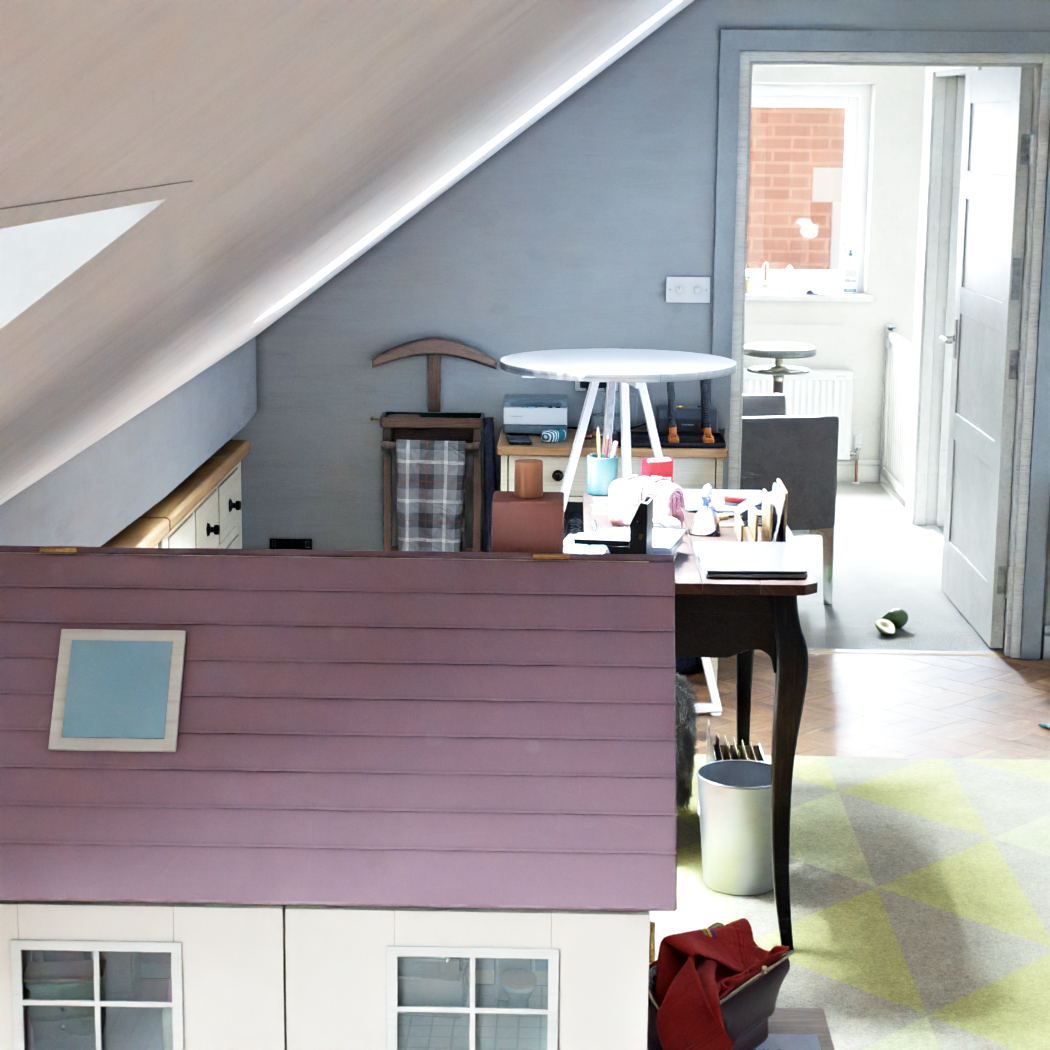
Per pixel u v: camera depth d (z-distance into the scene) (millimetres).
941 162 9334
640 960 1612
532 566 1699
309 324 7081
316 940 1616
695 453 6687
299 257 2939
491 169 6971
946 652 7289
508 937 1611
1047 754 6125
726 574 4542
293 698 1659
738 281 7021
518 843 1613
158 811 1626
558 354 6396
